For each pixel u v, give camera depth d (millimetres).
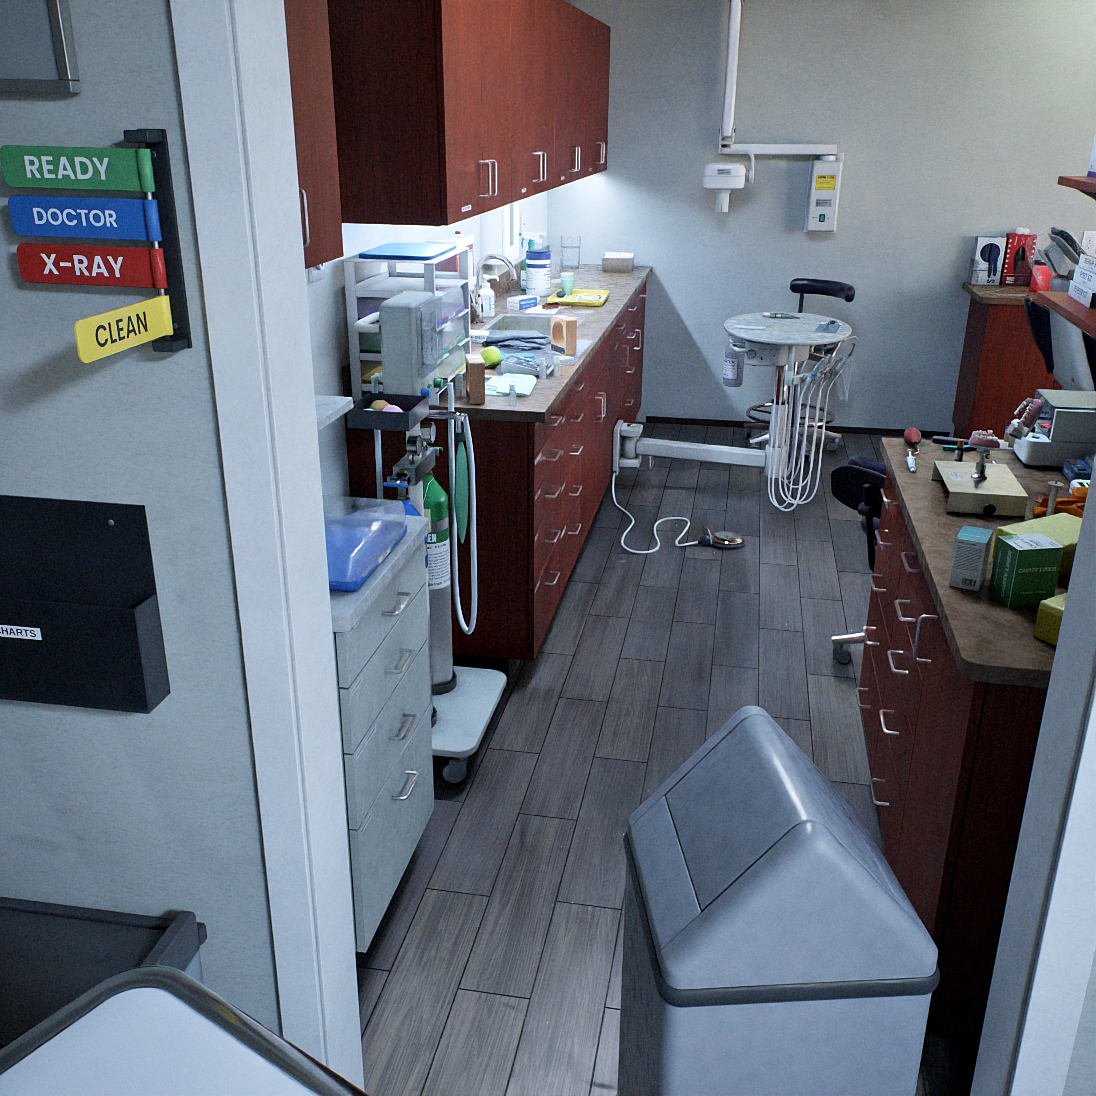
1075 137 5466
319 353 2966
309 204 2090
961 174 5615
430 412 2753
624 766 3010
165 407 1263
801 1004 1439
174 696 1413
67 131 1166
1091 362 4363
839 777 2971
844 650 3558
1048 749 1302
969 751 1798
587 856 2645
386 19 2772
